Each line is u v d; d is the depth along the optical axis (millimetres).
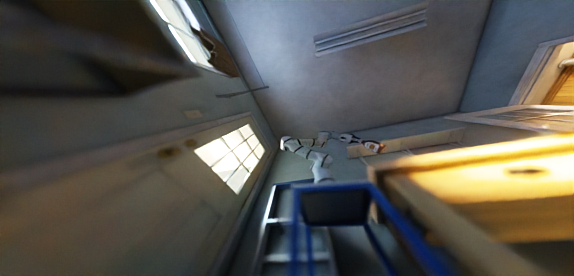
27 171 274
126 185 417
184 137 653
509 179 355
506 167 394
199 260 533
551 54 1142
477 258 224
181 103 704
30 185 279
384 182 484
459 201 339
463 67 1640
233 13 1419
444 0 1325
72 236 304
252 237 773
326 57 1619
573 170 339
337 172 1197
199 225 582
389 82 1757
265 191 1168
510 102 1427
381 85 1780
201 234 577
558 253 457
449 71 1668
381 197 402
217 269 575
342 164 1305
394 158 1205
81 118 372
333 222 630
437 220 293
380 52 1577
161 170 518
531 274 196
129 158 438
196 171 653
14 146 277
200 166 684
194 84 845
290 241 313
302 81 1778
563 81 1659
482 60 1531
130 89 472
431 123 1777
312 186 500
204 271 537
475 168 416
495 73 1469
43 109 322
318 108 1980
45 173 293
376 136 1776
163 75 444
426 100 1875
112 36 388
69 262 291
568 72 1610
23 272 248
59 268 280
